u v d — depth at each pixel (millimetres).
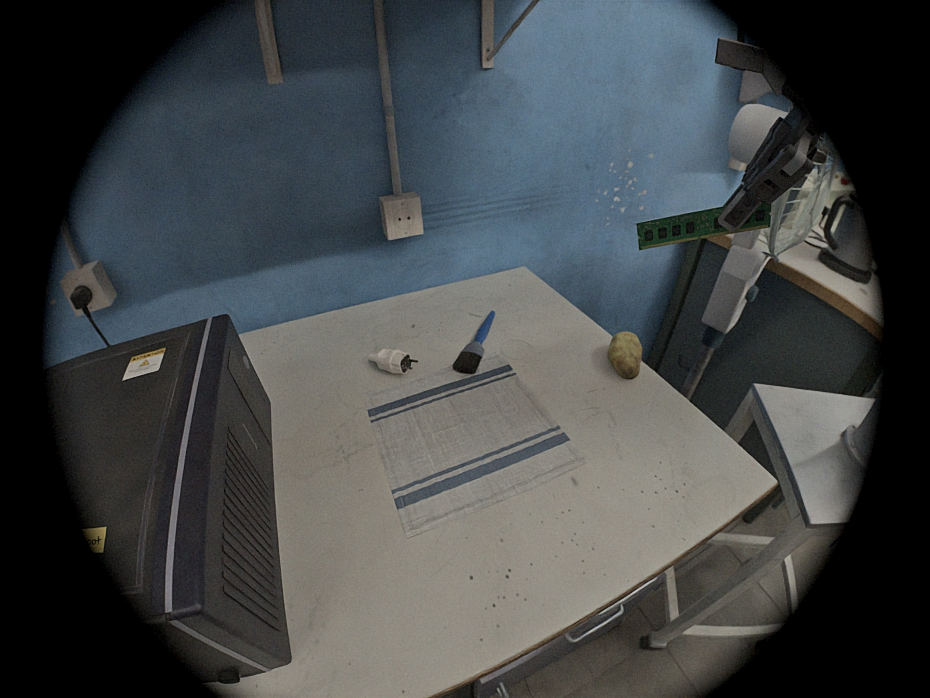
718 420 1238
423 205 758
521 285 862
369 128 635
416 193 738
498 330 724
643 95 804
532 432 526
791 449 534
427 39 584
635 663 891
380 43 547
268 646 275
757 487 440
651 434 518
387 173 693
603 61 722
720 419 1229
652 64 765
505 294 832
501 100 695
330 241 723
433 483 468
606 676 874
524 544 405
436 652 323
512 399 577
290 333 733
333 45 537
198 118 517
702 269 1156
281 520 429
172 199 564
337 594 365
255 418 465
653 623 969
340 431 537
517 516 432
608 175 899
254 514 355
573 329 721
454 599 362
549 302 801
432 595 365
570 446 506
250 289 709
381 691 296
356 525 426
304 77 548
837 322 802
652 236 370
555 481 466
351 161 655
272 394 599
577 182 875
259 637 265
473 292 842
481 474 476
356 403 581
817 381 886
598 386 597
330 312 790
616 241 1041
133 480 275
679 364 953
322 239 714
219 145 552
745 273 705
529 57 665
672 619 813
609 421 540
